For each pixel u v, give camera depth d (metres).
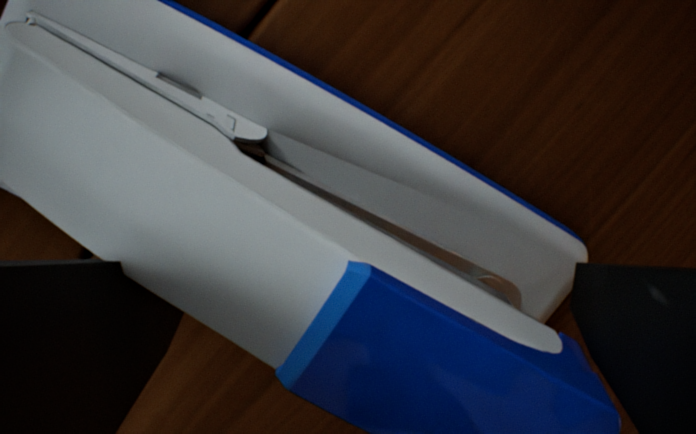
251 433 0.152
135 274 0.083
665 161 0.136
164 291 0.084
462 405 0.082
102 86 0.081
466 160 0.126
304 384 0.083
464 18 0.111
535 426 0.083
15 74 0.076
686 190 0.141
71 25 0.092
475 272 0.128
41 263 0.067
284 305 0.081
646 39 0.120
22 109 0.077
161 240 0.080
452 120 0.121
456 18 0.111
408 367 0.081
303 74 0.106
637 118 0.129
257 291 0.081
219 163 0.081
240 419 0.149
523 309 0.139
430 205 0.121
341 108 0.109
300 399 0.149
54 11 0.090
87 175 0.078
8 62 0.075
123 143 0.077
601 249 0.144
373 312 0.079
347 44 0.110
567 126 0.126
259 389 0.145
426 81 0.116
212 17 0.103
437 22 0.111
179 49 0.098
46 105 0.077
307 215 0.084
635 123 0.129
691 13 0.118
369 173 0.115
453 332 0.079
